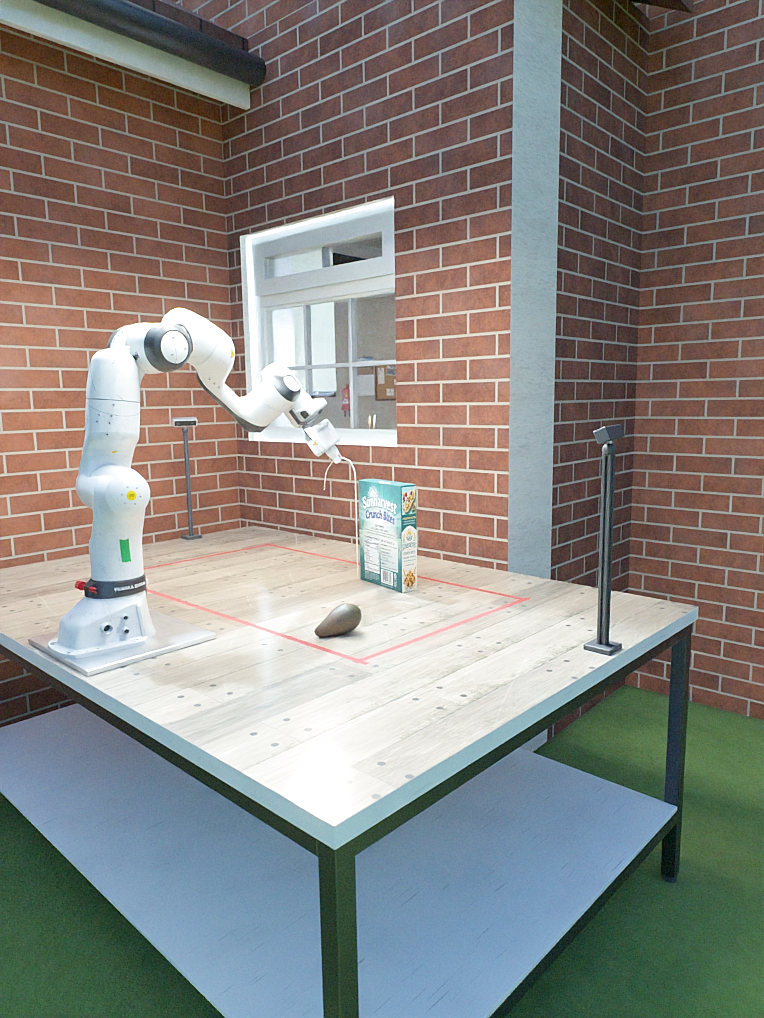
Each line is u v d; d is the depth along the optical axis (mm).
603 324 2734
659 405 2959
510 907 1504
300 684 1353
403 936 1428
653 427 2986
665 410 2945
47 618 1794
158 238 2894
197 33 2613
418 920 1471
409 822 1811
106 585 1534
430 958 1371
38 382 2594
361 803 952
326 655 1504
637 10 2709
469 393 2386
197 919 1484
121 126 2738
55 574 2255
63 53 2556
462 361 2389
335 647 1551
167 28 2515
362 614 1785
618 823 1793
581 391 2649
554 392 2499
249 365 3177
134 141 2782
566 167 2421
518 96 2170
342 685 1345
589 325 2649
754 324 2685
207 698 1296
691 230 2792
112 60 2501
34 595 2012
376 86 2486
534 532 2482
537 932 1433
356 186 2604
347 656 1495
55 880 1955
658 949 1677
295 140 2782
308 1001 1278
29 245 2529
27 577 2222
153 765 2116
